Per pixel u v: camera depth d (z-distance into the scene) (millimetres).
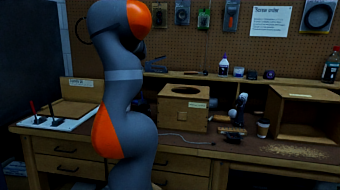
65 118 1393
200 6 1559
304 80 1529
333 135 1213
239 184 1785
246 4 1502
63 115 1408
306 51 1521
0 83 1329
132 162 810
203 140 1201
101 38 715
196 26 1604
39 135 1285
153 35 1680
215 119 1446
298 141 1203
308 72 1558
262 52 1574
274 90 1288
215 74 1642
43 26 1634
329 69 1420
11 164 1942
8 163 2043
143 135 752
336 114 1202
